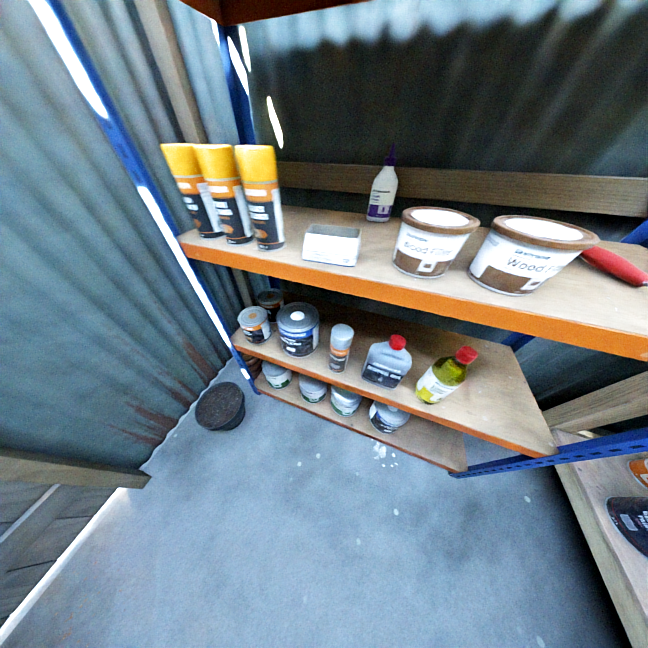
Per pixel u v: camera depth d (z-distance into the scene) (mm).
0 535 528
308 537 718
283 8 406
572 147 435
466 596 627
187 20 525
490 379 641
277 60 508
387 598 624
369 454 906
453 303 306
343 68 481
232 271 1106
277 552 691
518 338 713
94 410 644
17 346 464
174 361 895
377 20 419
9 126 388
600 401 653
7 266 432
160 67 570
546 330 281
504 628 587
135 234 627
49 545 635
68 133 457
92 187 518
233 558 681
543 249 246
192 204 399
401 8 397
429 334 786
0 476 445
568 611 608
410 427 904
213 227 439
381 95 483
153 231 676
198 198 393
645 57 347
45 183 449
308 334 618
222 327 672
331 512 766
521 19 363
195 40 545
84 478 603
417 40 412
